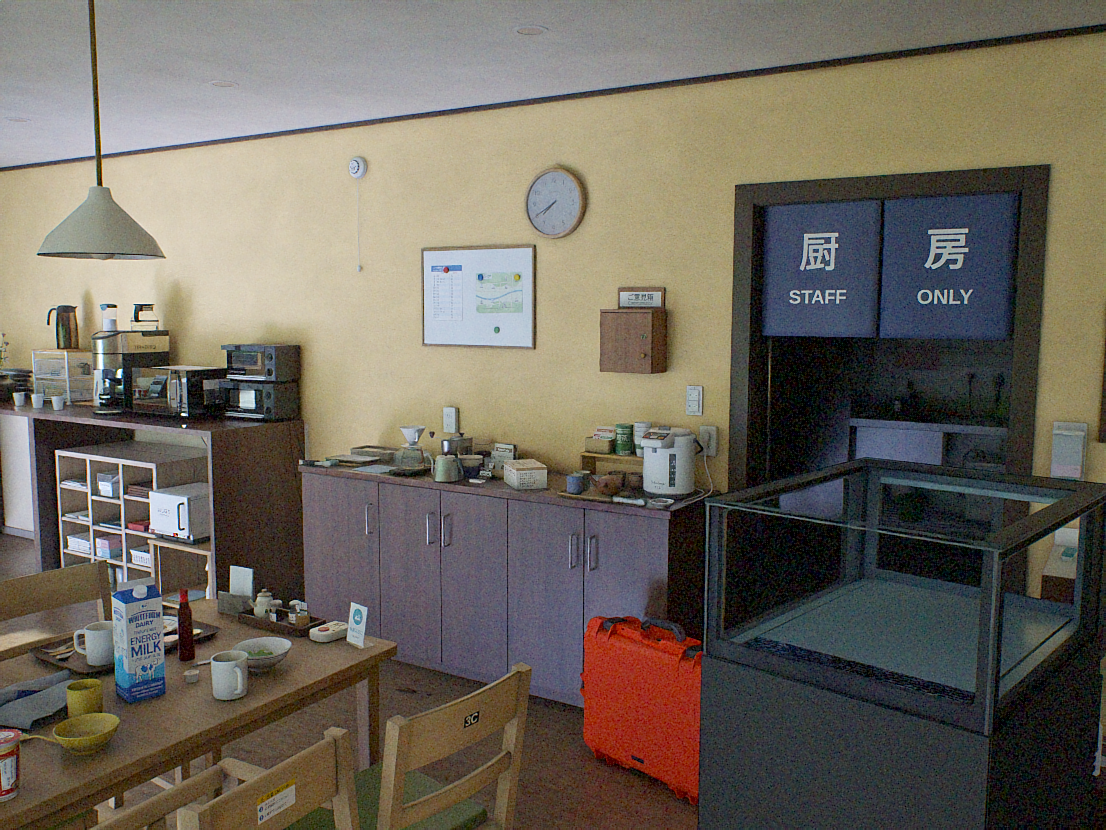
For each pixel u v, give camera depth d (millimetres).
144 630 2147
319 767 1730
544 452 4370
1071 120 3166
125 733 1990
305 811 1705
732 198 3796
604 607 3705
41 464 5448
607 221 4094
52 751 1908
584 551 3729
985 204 3376
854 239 3619
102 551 5349
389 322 4780
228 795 1552
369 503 4297
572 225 4140
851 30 3158
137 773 1927
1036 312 3260
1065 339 3234
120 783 1895
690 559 3716
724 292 3850
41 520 5468
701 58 3521
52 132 5085
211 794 2880
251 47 3398
